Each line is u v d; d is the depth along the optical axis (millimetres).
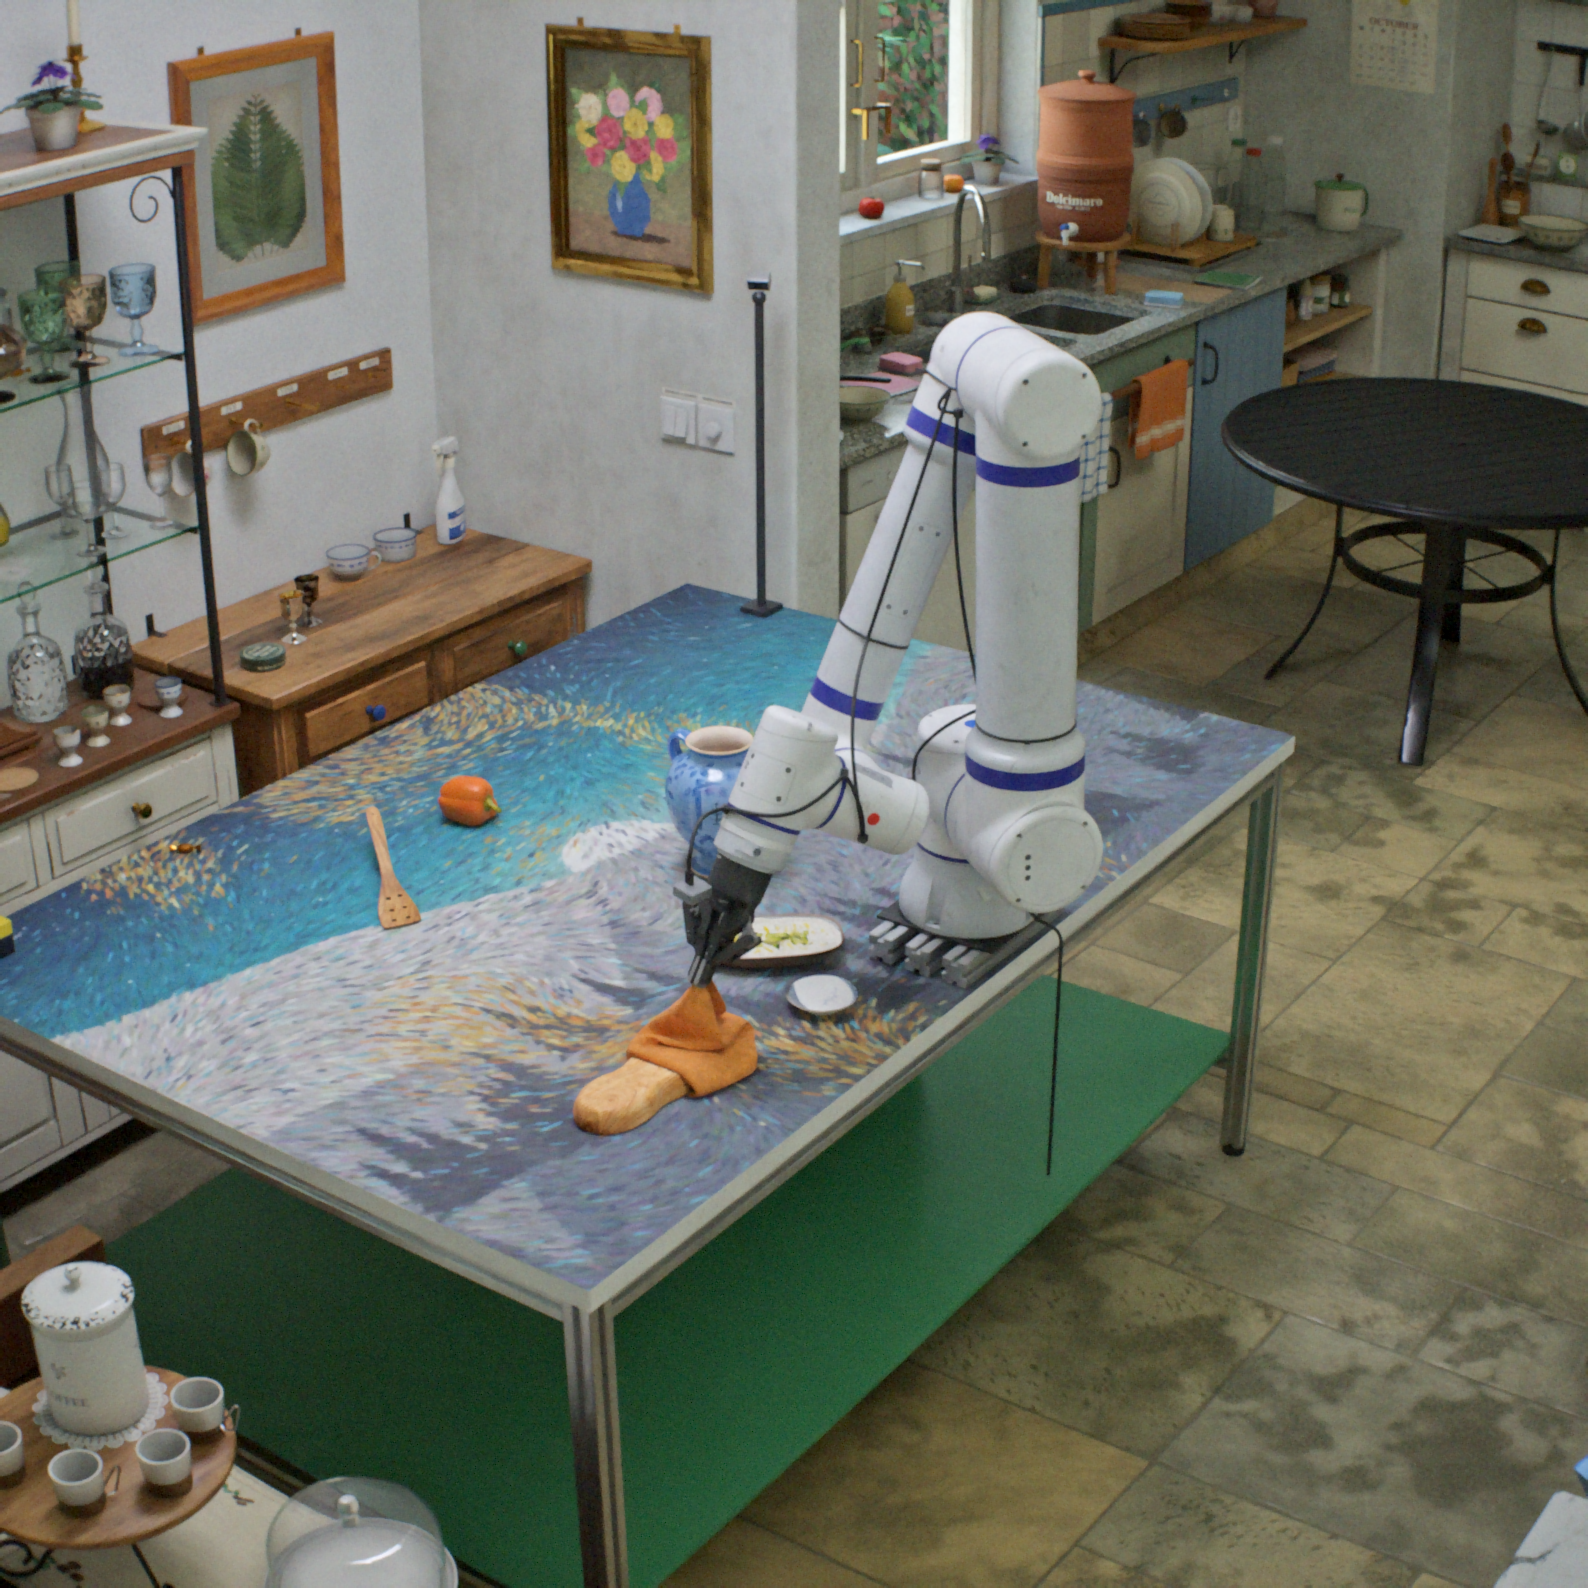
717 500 4829
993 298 6681
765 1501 3679
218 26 4419
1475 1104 4684
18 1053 3361
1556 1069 4794
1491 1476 3693
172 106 4372
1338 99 7691
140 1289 3762
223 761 4462
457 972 3457
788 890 3683
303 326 4824
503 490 5169
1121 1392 3914
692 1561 3556
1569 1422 3804
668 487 4892
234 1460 2719
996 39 6835
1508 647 6840
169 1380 2833
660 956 3500
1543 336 7579
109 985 3414
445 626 4739
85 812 4205
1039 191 6760
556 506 5093
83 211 4288
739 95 4446
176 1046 3266
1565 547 7624
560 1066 3231
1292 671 6665
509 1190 2970
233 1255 3853
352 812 3925
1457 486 5850
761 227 4527
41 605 4461
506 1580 3189
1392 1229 4312
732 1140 3073
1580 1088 4727
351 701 4594
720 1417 3509
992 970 3464
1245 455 6055
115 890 3677
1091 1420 3851
